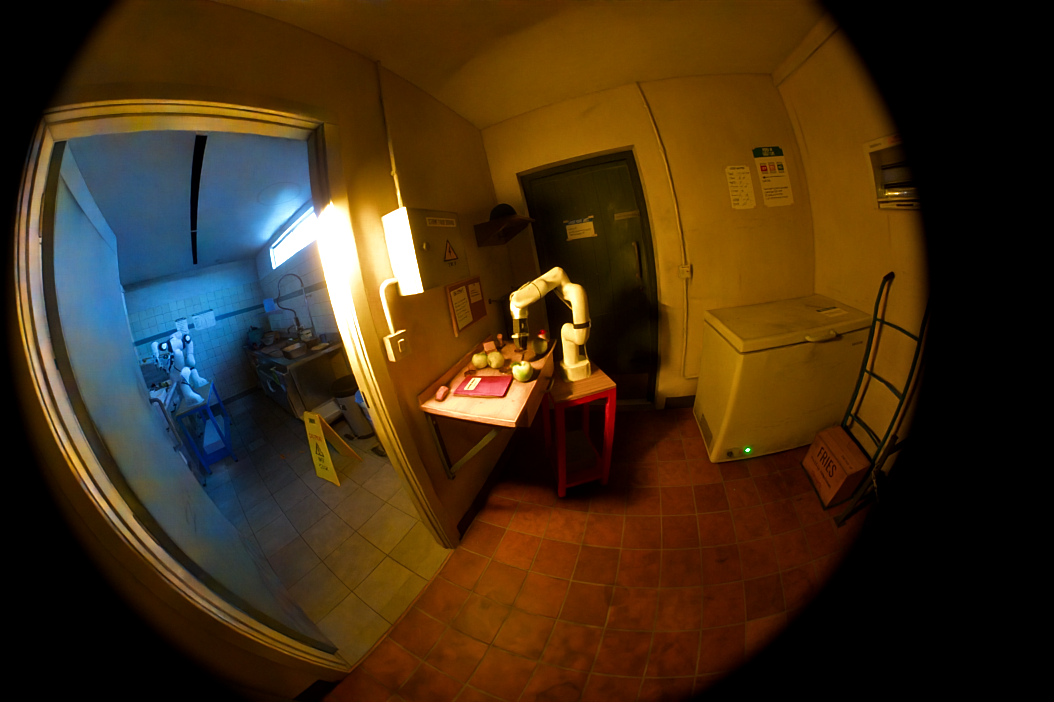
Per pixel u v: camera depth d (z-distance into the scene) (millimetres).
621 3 476
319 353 2116
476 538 951
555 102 1411
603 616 369
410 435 817
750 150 797
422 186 1062
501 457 1449
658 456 1110
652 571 474
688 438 1117
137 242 1068
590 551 711
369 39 654
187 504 342
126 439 199
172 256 1819
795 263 764
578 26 674
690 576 350
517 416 713
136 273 1535
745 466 669
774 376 601
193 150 727
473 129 1640
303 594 523
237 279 3428
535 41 805
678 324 1356
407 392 862
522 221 1548
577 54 886
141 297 1824
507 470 1436
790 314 651
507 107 1452
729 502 557
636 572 507
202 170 947
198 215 1409
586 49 836
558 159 1531
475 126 1680
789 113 481
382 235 841
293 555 758
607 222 1604
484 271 1506
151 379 1493
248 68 361
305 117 550
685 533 563
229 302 3266
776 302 828
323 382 2561
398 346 808
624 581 491
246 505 1058
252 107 400
